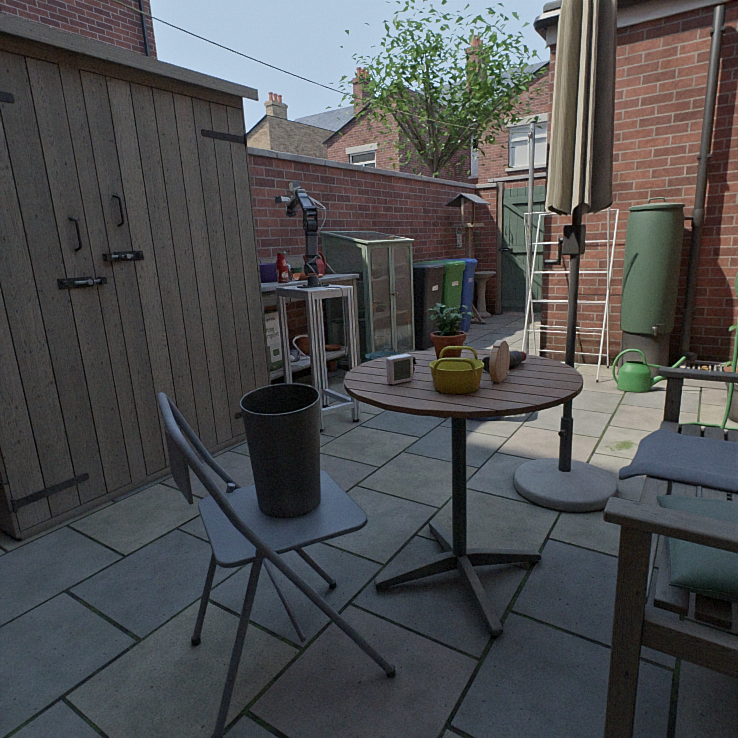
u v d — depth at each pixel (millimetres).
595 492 2126
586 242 4225
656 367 3816
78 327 2182
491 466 2546
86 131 2134
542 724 1194
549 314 4526
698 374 1778
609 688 1018
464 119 9396
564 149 1904
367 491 2352
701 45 3535
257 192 3822
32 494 2088
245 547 1169
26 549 2015
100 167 2196
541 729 1182
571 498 2096
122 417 2389
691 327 3871
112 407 2343
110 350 2310
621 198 4013
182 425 1357
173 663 1423
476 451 2732
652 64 3711
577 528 1977
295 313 4304
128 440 2426
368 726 1210
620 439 2799
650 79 3738
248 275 2959
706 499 1171
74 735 1223
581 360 4461
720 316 3829
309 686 1327
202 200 2647
